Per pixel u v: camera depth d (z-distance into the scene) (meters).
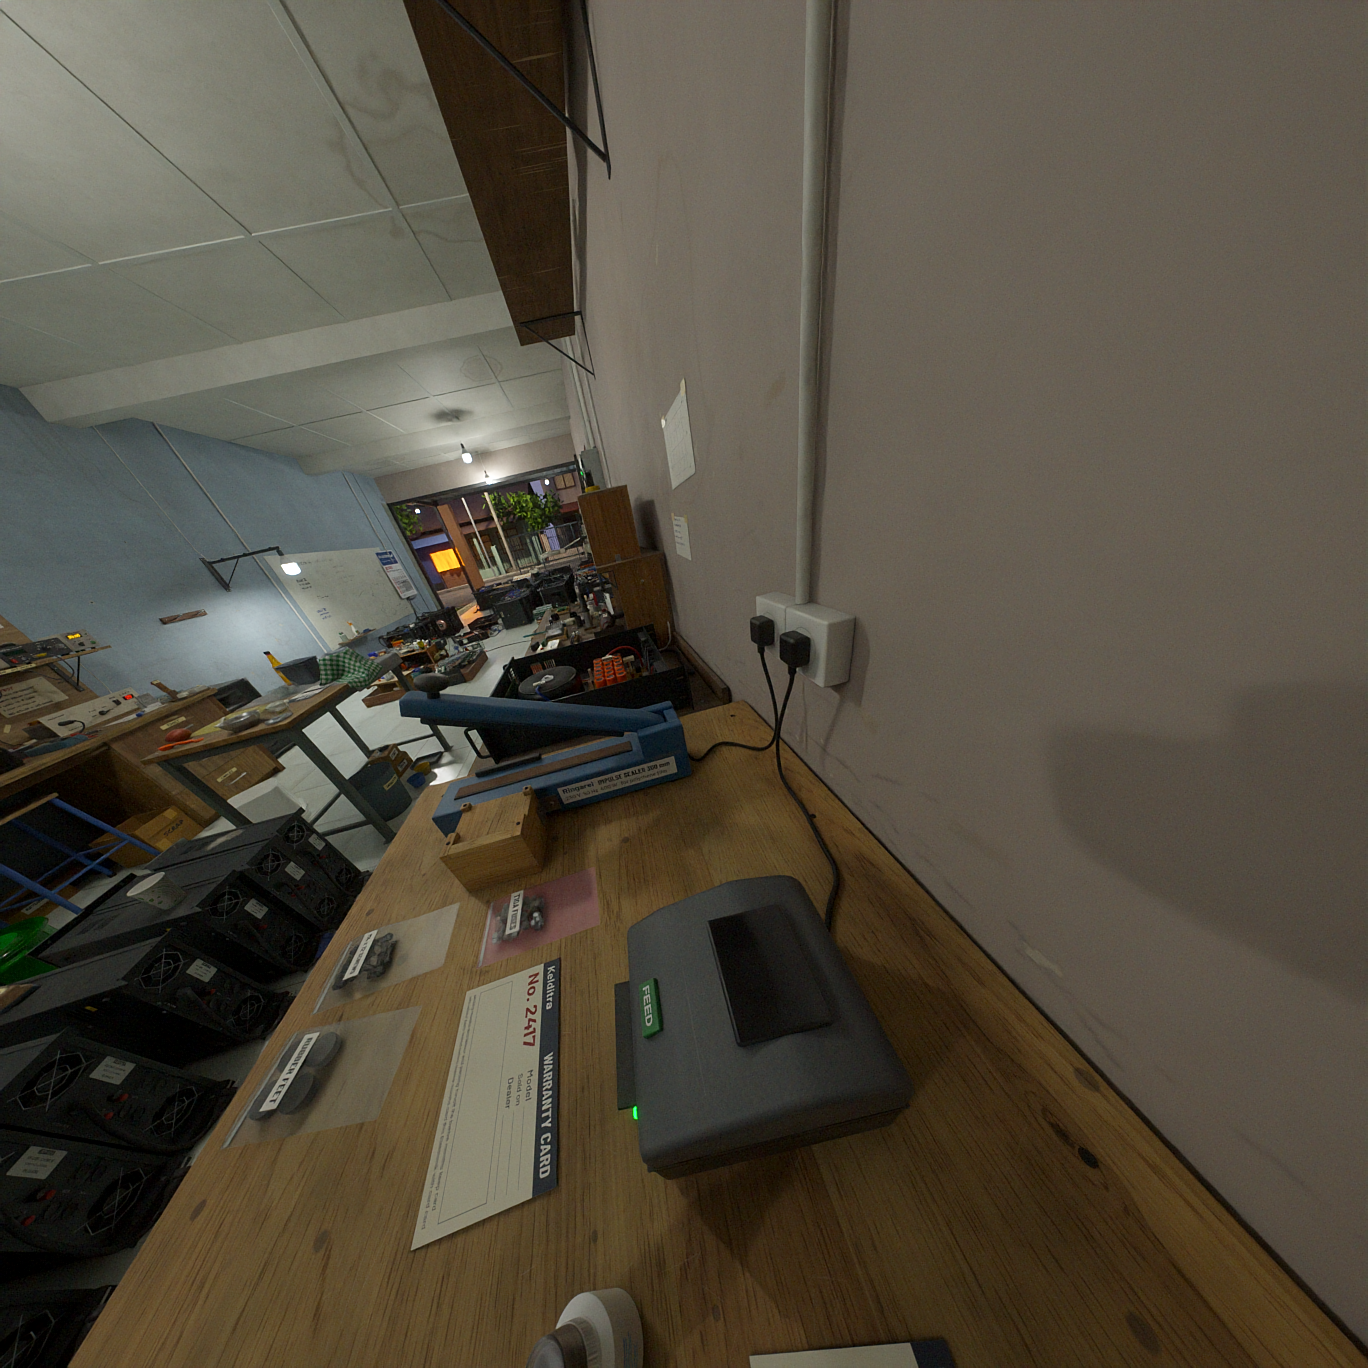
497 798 0.539
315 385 3.280
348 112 1.459
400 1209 0.256
